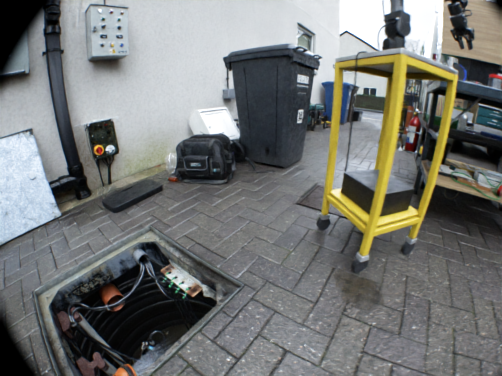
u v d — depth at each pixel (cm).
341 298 69.2
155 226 107.6
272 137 179.0
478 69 100.2
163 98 186.0
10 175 84.1
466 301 59.8
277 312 65.2
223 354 51.2
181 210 123.5
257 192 146.8
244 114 183.7
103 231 100.3
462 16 54.3
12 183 85.1
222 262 85.9
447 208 126.6
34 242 84.0
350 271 80.9
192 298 133.1
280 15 295.1
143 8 134.2
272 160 189.8
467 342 45.5
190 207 127.6
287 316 63.7
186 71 197.3
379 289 71.7
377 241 97.5
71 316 60.8
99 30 104.1
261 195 142.1
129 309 114.6
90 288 78.7
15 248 76.5
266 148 186.9
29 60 80.1
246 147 199.5
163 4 147.1
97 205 126.7
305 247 95.1
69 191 132.3
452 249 87.8
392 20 58.3
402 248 86.8
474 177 100.8
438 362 42.9
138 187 143.4
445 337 49.5
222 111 226.6
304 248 94.4
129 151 171.9
